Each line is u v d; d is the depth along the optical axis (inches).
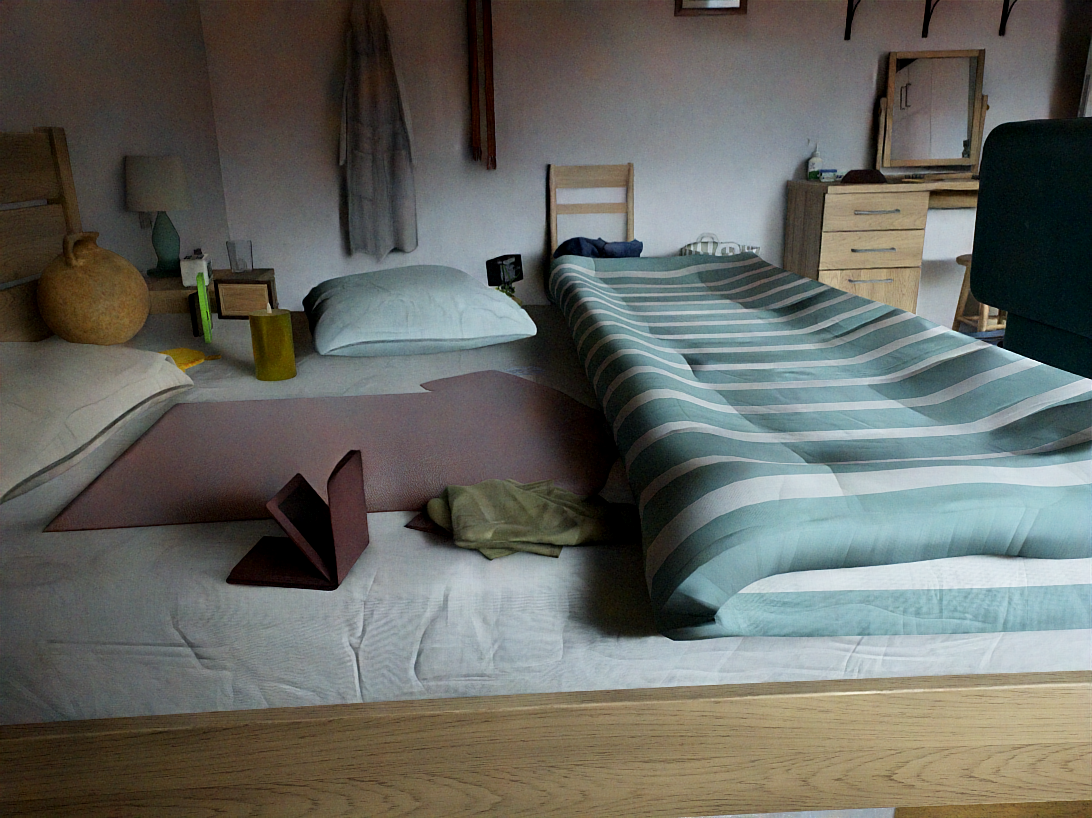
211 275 101.66
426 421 54.50
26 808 35.80
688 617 32.65
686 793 37.63
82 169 98.24
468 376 64.80
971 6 147.05
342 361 70.89
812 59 147.86
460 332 70.35
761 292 80.38
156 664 35.70
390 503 42.28
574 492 42.50
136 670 35.72
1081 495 32.98
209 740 35.43
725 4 144.18
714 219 154.60
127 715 36.30
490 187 150.67
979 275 67.33
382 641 36.04
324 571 34.83
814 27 146.42
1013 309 63.41
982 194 66.18
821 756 37.49
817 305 70.72
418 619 35.85
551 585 36.12
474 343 71.14
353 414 56.18
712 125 149.94
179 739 35.33
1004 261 64.00
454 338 70.32
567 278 84.72
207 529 40.04
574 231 153.72
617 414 47.69
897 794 38.29
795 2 145.12
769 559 31.85
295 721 35.46
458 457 48.14
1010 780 38.41
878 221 137.35
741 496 32.87
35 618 34.93
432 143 148.01
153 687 36.00
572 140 149.24
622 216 153.47
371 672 36.43
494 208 151.74
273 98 144.52
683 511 33.76
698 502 33.64
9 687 35.59
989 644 37.83
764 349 60.92
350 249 148.34
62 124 94.25
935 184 135.04
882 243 138.40
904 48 148.28
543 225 153.09
